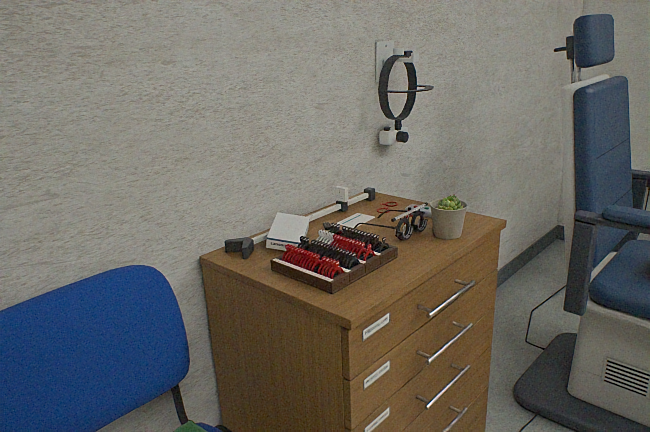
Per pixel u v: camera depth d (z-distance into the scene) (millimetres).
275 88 1366
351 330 999
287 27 1355
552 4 2548
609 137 1652
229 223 1344
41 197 995
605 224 1491
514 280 2802
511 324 2405
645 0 2652
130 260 1159
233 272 1190
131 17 1052
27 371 965
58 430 1012
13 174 952
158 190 1175
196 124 1213
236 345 1279
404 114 1717
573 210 1634
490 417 1853
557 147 2999
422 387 1271
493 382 2029
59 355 1008
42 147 979
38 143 972
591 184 1578
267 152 1390
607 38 1637
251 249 1266
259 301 1160
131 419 1245
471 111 2166
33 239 1000
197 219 1269
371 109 1678
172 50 1132
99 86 1033
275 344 1165
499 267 2724
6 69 910
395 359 1146
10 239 970
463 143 2171
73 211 1045
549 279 2796
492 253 1419
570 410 1798
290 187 1480
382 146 1761
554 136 2928
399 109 1790
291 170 1469
